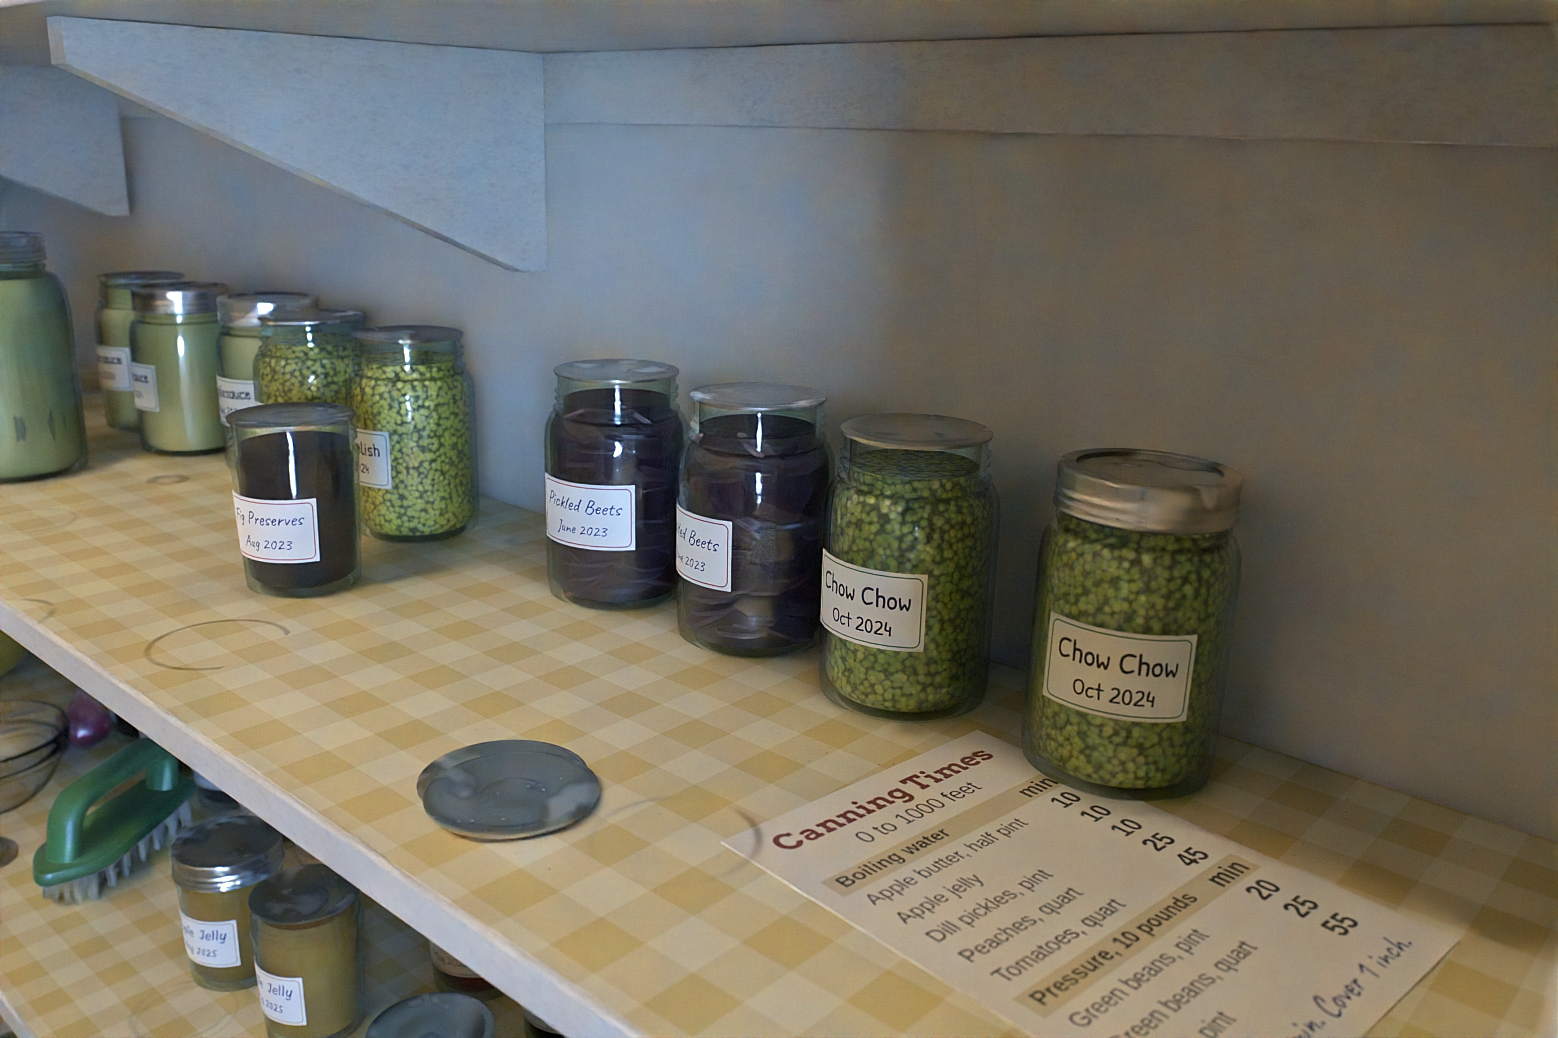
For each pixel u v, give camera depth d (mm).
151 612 697
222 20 597
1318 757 565
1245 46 507
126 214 1207
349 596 730
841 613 583
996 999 399
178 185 1180
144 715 593
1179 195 559
